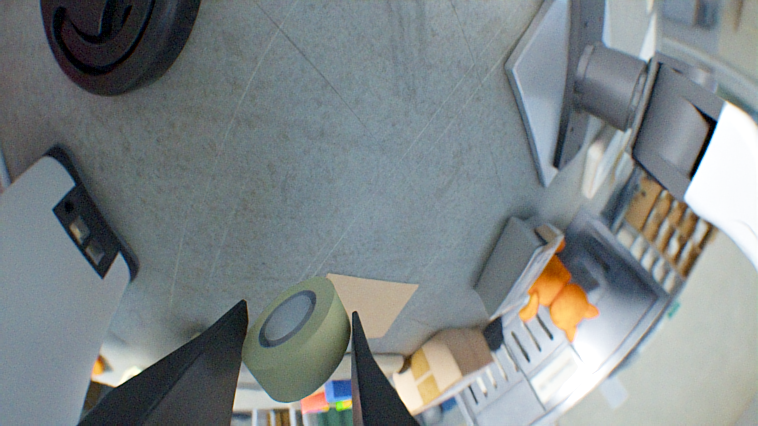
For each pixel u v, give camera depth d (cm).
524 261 23.2
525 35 12.5
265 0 7.5
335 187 14.2
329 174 13.5
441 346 35.2
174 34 5.6
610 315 28.3
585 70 13.0
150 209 9.5
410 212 17.9
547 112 16.4
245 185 11.7
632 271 26.3
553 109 16.5
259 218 13.1
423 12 10.3
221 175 10.8
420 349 38.0
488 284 29.0
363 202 15.6
